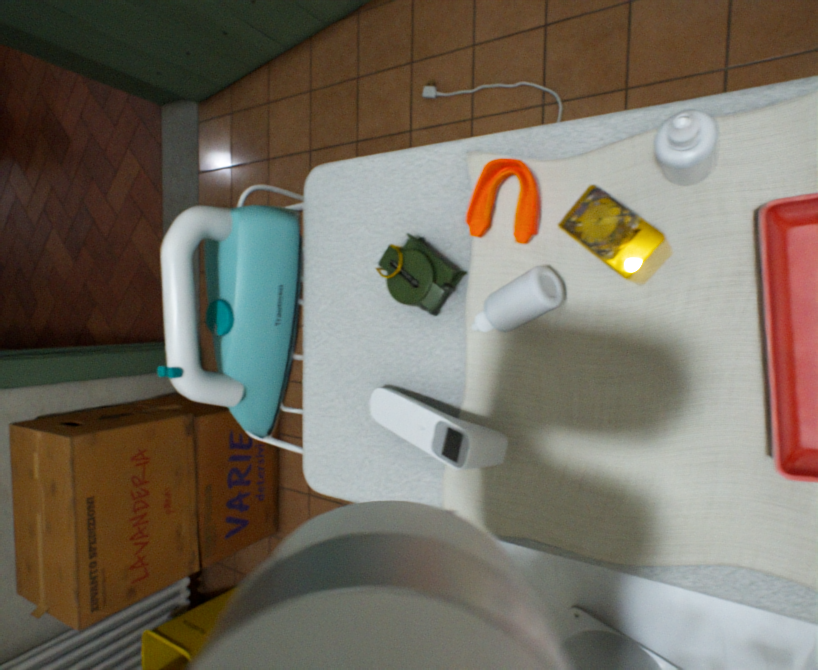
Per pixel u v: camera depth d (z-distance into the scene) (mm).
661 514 389
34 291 2786
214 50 1670
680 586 387
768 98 344
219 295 562
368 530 100
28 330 2844
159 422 1436
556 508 431
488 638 73
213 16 1514
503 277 447
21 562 1408
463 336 471
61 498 1272
